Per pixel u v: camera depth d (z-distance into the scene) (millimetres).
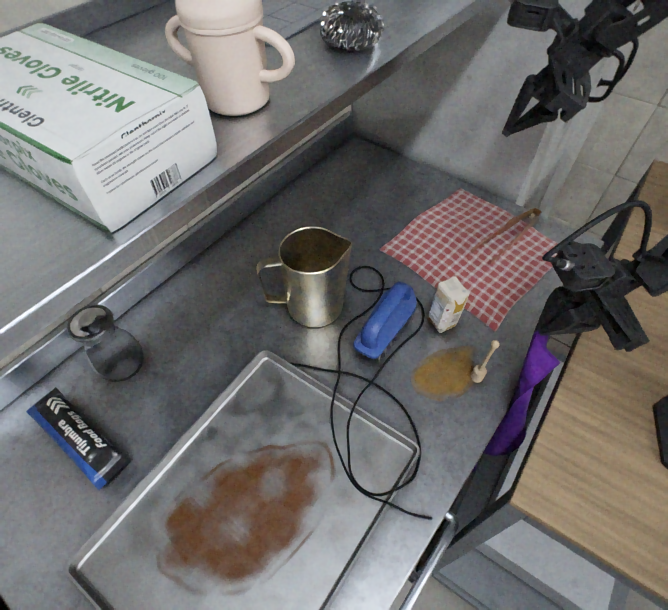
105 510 625
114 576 575
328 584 562
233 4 354
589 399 674
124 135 308
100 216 323
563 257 489
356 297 834
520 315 799
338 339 781
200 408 712
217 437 680
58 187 333
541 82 560
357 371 743
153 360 767
